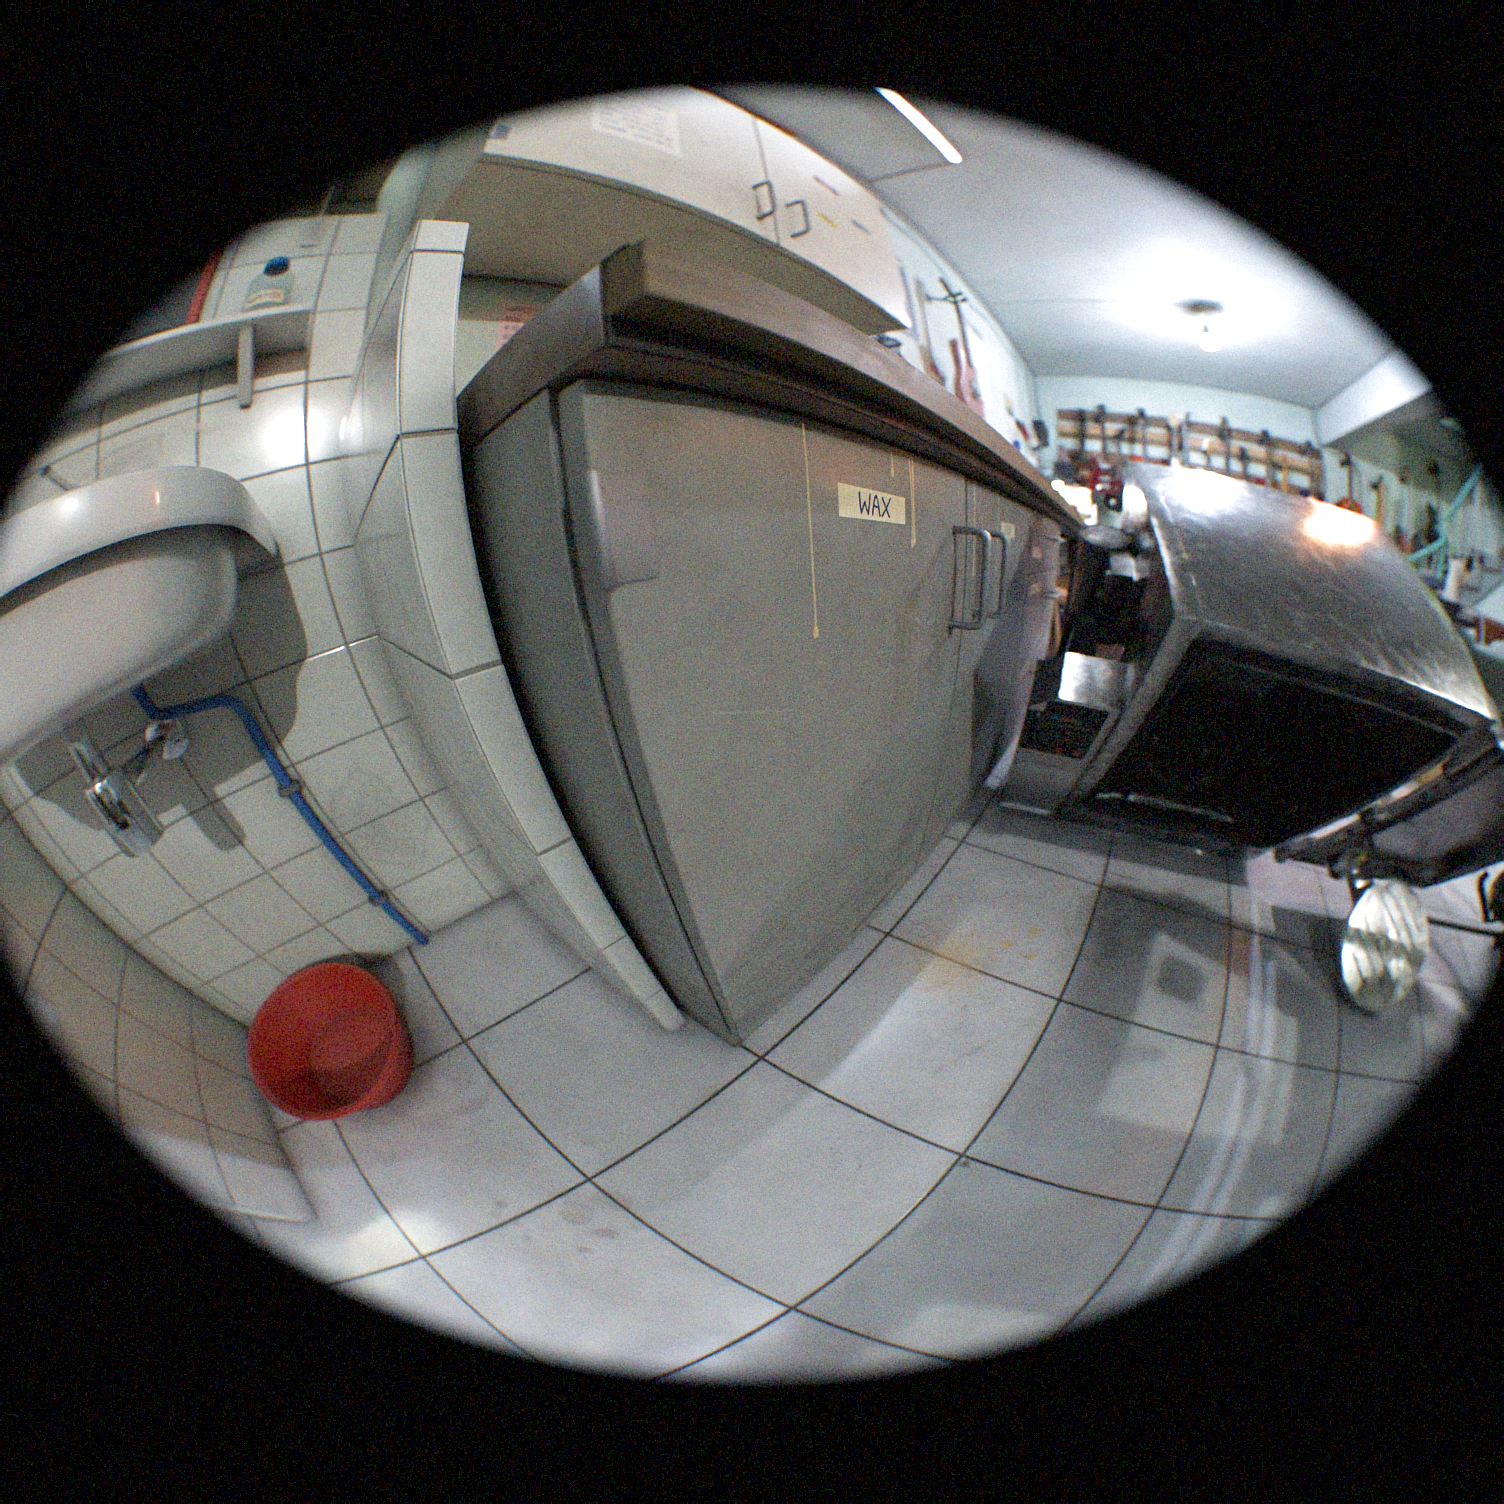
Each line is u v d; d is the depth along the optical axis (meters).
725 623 0.197
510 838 0.328
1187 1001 0.386
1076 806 0.769
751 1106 0.387
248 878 0.378
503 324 0.360
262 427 0.221
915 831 0.570
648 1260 0.154
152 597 0.106
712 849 0.246
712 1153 0.318
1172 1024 0.361
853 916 0.510
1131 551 0.506
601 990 0.570
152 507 0.075
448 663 0.200
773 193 0.194
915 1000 0.526
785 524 0.201
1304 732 0.486
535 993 0.554
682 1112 0.378
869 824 0.421
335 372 0.245
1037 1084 0.351
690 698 0.197
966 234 0.732
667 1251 0.170
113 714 0.193
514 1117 0.341
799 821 0.311
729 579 0.189
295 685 0.407
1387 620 0.170
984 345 1.606
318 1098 0.255
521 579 0.183
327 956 0.484
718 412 0.146
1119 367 1.863
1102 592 0.570
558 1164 0.281
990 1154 0.268
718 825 0.243
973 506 0.386
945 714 0.491
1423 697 0.129
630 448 0.129
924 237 0.826
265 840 0.402
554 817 0.280
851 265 0.402
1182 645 0.328
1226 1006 0.344
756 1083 0.421
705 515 0.166
